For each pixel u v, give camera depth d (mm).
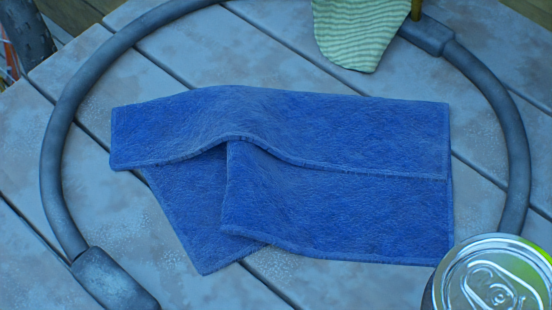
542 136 599
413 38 652
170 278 542
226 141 601
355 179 579
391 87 635
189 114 609
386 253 541
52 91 652
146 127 609
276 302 528
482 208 563
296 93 620
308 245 546
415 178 574
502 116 595
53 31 1618
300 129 602
